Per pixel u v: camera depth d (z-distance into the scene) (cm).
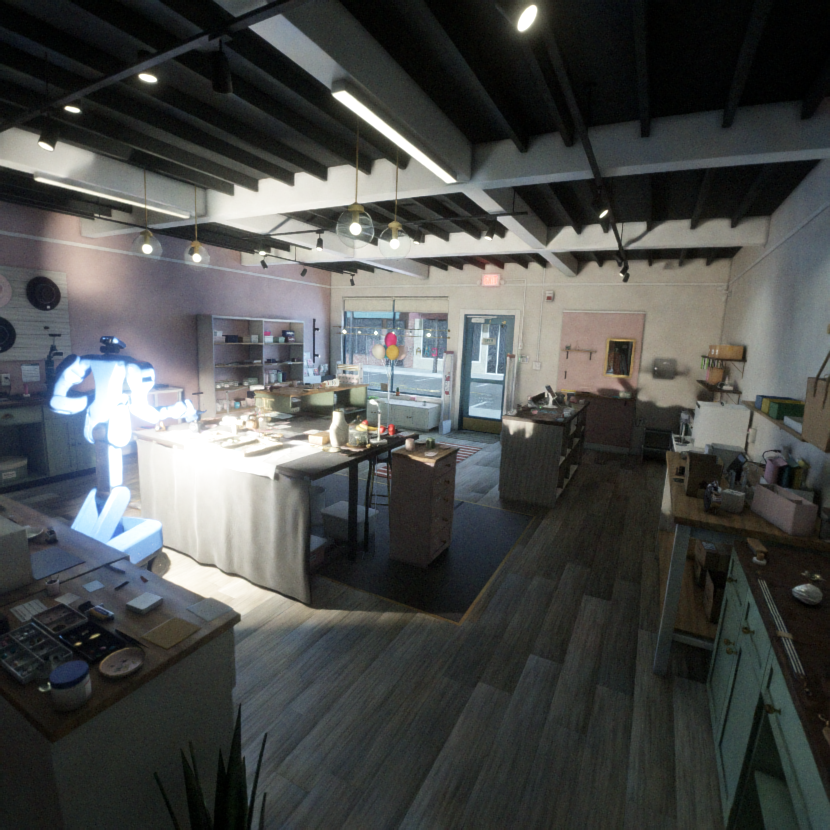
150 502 351.4
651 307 674.7
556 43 148.1
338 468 287.5
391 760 182.6
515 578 330.6
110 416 279.8
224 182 389.6
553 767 181.7
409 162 319.4
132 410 288.3
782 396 317.8
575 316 722.6
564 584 324.6
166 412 303.2
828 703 108.6
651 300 673.5
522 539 396.3
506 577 331.6
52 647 111.6
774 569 177.9
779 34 172.3
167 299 628.4
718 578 255.1
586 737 196.5
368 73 190.7
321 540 338.1
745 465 321.0
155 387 592.8
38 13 176.4
